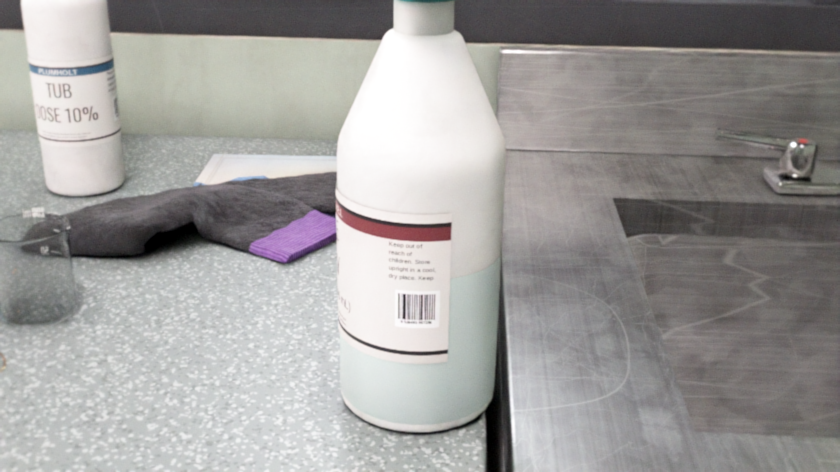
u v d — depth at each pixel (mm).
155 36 976
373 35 973
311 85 985
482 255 492
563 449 510
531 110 963
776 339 891
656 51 946
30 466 490
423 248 476
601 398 556
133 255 729
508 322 640
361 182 475
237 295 670
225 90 993
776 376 901
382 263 483
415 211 469
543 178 903
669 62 938
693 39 956
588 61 942
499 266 515
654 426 531
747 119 954
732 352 897
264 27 976
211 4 970
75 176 830
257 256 731
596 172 921
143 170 907
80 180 832
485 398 532
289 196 824
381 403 515
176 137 1003
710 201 855
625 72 944
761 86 941
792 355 894
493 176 482
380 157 466
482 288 500
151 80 993
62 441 510
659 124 961
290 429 523
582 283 697
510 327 634
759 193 875
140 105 1004
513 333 626
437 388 508
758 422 915
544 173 916
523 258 735
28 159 931
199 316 641
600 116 962
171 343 607
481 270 495
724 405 912
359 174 475
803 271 871
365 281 493
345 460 499
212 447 507
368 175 471
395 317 492
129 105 1005
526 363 591
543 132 971
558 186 884
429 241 474
